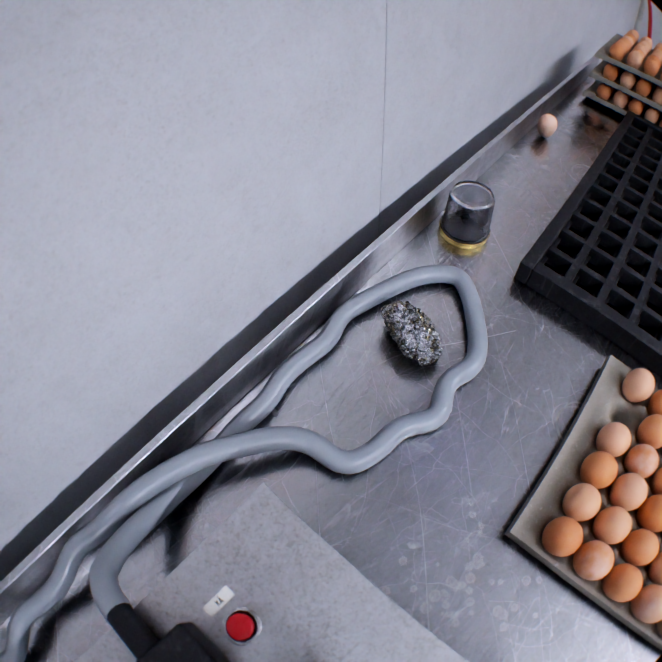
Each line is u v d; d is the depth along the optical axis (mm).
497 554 438
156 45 296
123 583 442
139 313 456
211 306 546
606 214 681
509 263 668
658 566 360
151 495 445
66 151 294
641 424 462
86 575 446
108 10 249
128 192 362
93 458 523
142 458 468
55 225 323
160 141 356
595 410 493
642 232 654
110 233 372
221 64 352
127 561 457
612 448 442
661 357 515
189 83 341
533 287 631
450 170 874
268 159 472
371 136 594
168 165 378
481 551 442
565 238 664
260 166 470
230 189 456
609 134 886
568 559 405
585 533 408
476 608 408
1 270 303
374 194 695
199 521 483
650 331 579
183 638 292
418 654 301
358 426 538
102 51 267
